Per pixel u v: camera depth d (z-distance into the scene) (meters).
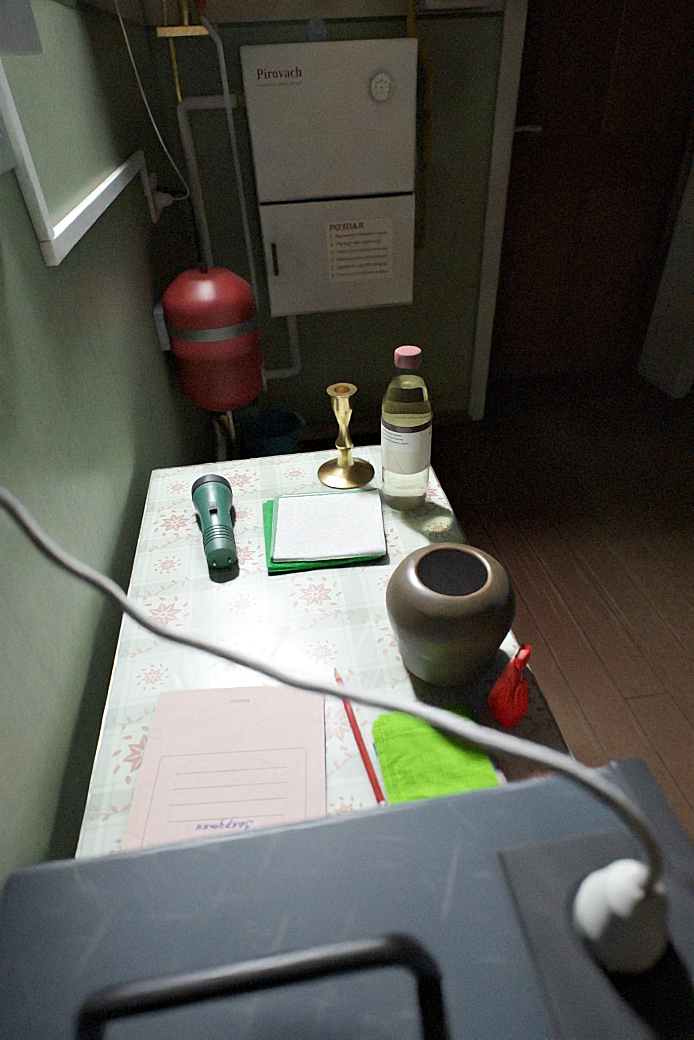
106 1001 0.223
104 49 1.106
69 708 0.576
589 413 2.619
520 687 0.546
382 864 0.292
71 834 0.546
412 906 0.277
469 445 2.446
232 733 0.574
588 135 2.328
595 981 0.248
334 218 1.764
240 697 0.606
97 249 0.884
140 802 0.523
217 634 0.679
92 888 0.288
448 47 1.814
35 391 0.590
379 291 1.911
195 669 0.641
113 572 0.768
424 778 0.526
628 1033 0.234
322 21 1.729
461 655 0.551
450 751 0.545
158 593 0.736
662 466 2.272
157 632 0.272
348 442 0.888
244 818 0.509
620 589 1.770
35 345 0.604
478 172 2.032
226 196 1.961
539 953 0.256
